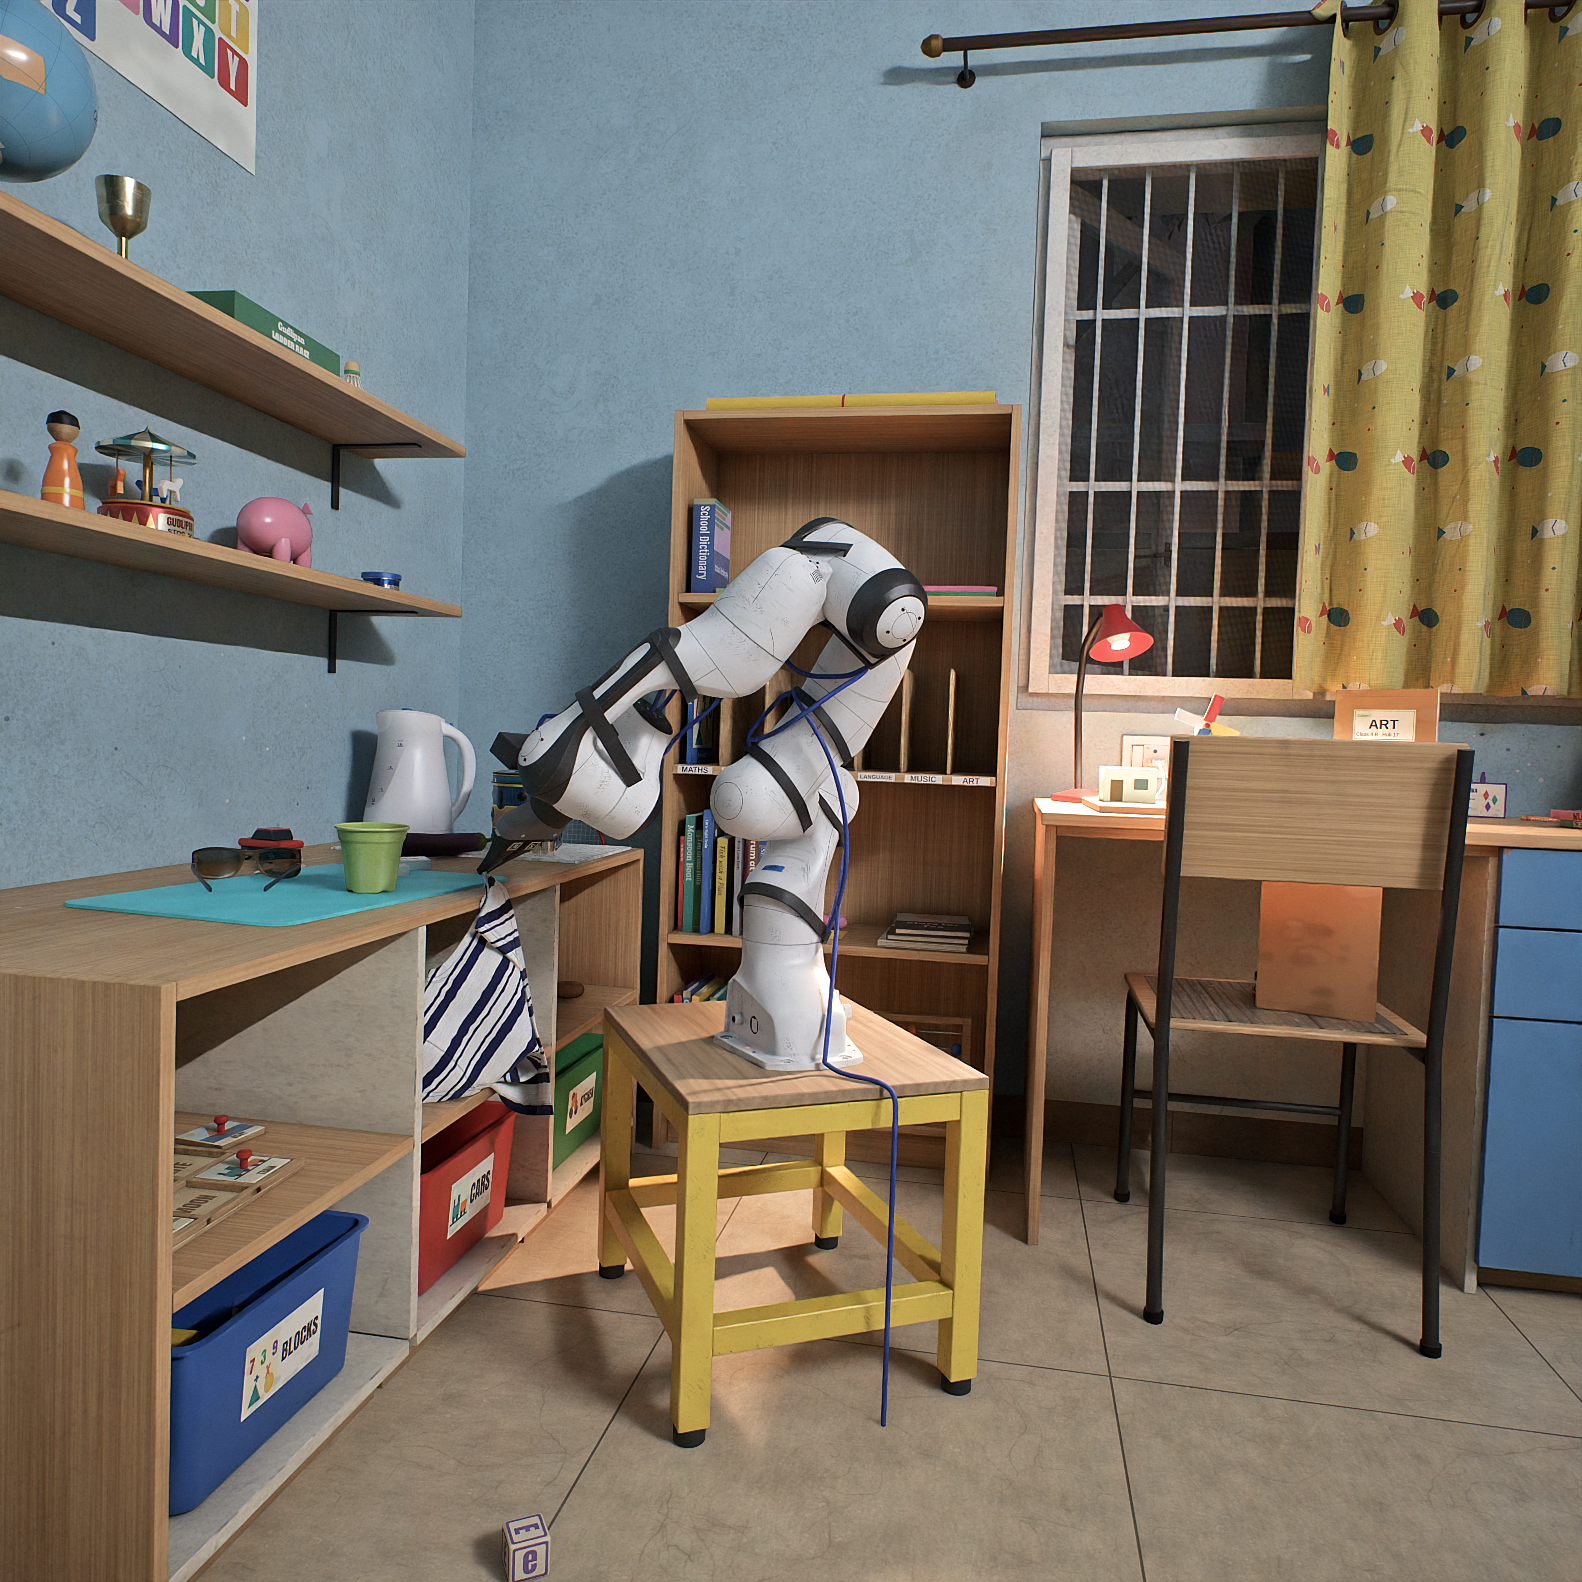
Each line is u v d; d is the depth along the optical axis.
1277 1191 2.173
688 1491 1.252
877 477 2.426
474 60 2.568
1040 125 2.350
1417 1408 1.462
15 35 1.195
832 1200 1.854
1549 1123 1.734
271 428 1.926
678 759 2.287
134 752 1.653
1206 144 2.324
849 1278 1.761
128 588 1.629
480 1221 1.659
